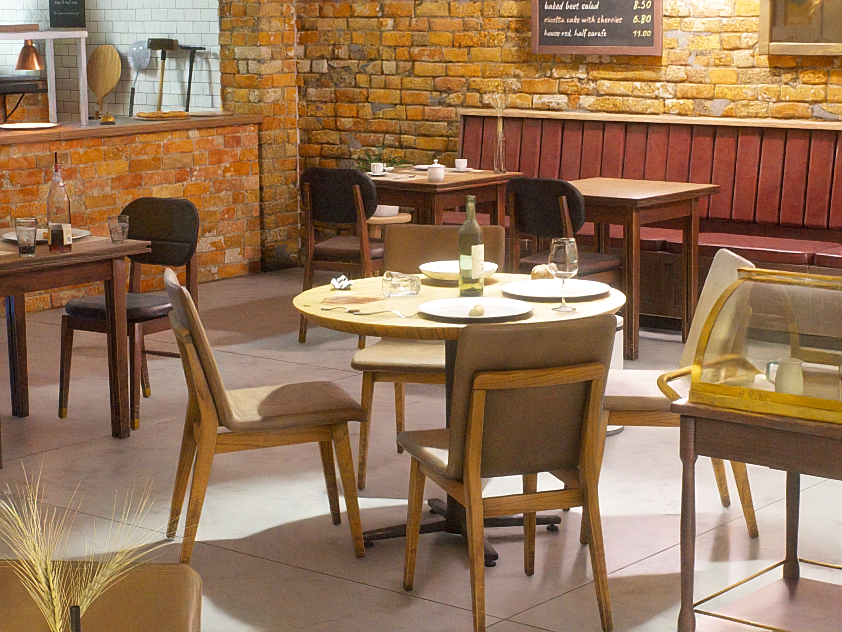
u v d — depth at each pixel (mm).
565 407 4831
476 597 4762
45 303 10055
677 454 6767
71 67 12635
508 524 5779
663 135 9566
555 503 4872
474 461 4760
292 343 9003
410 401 7697
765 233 9228
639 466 6603
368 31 10933
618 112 9912
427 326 5162
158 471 6617
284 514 6051
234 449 5433
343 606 5137
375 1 10873
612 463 6650
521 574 5399
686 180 9488
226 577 5405
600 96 9971
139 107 12256
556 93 10146
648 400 5590
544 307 5443
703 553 5578
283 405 5575
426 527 5708
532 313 5344
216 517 6026
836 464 3736
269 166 11250
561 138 9985
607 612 4883
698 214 8771
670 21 9615
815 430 3731
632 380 5861
